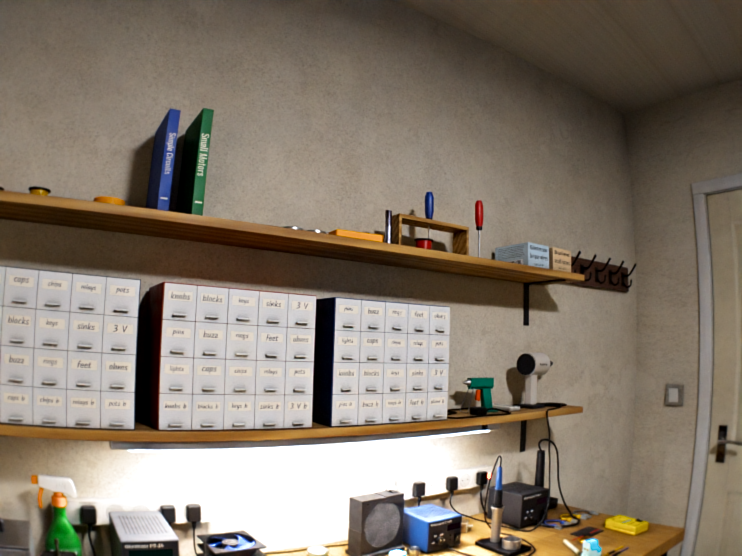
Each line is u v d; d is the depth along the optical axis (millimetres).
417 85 1654
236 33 1341
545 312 1876
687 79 1907
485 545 1309
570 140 2062
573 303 1969
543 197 1927
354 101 1522
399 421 1290
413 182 1608
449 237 1663
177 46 1252
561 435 1879
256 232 1131
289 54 1422
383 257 1395
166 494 1149
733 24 1436
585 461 1952
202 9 1293
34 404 868
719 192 1905
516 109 1898
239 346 1099
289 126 1405
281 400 1136
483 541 1337
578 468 1926
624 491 2102
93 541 1041
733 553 1614
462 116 1745
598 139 2180
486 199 1765
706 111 1952
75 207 935
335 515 1373
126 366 972
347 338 1235
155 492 1136
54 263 1068
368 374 1256
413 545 1323
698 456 1852
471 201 1727
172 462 1167
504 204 1810
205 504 1161
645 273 2200
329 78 1484
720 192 1903
